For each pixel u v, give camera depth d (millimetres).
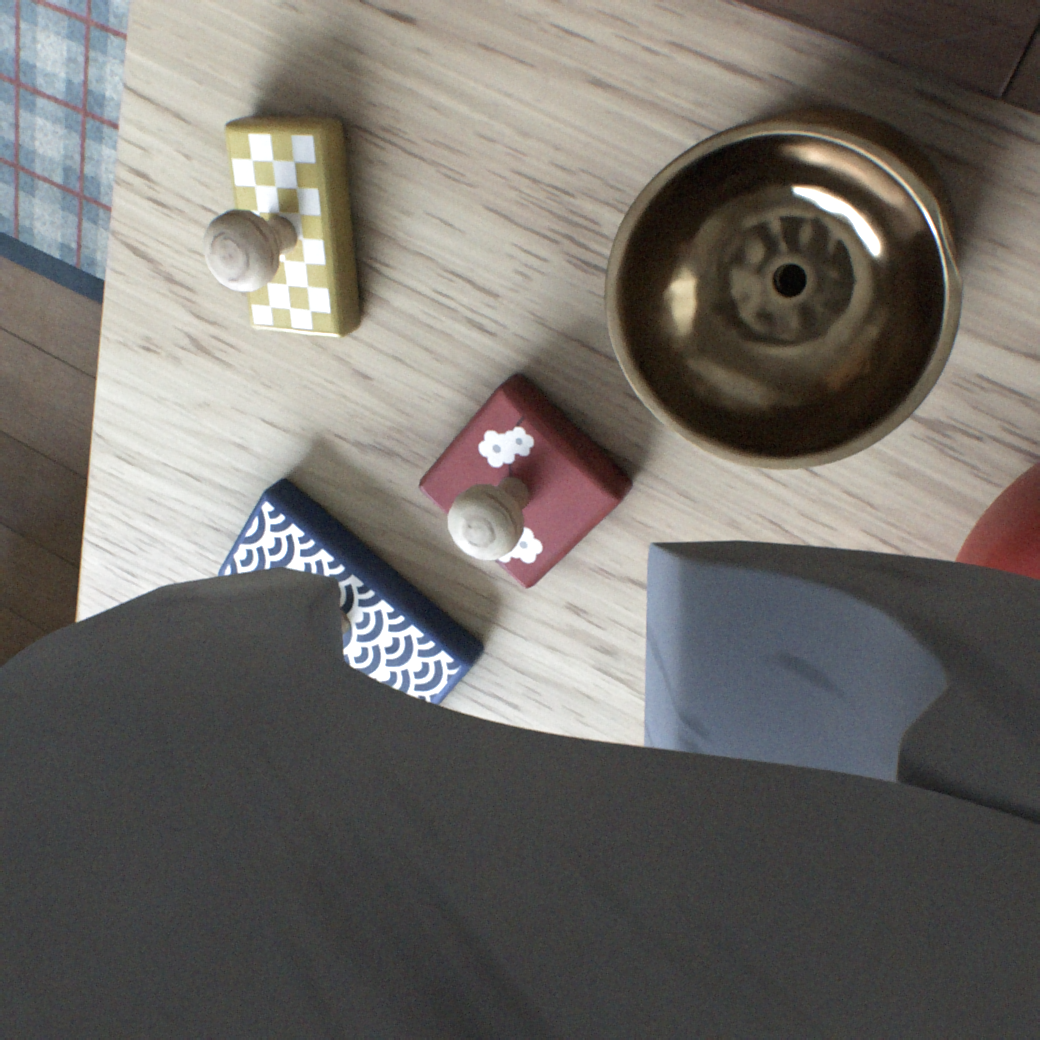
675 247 221
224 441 334
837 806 53
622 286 218
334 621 103
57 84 1190
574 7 234
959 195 220
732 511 274
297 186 269
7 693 72
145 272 316
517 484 280
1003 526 210
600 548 295
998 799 54
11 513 1571
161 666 75
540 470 278
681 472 275
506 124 252
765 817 53
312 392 311
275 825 53
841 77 220
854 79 219
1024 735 60
